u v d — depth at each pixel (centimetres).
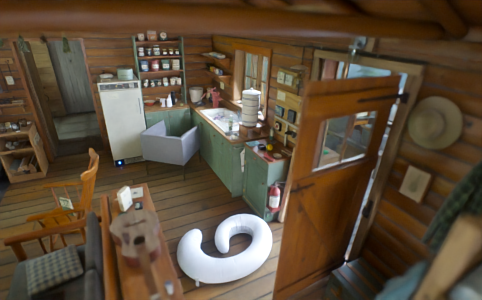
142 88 430.0
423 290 100.2
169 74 466.5
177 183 400.1
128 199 211.4
